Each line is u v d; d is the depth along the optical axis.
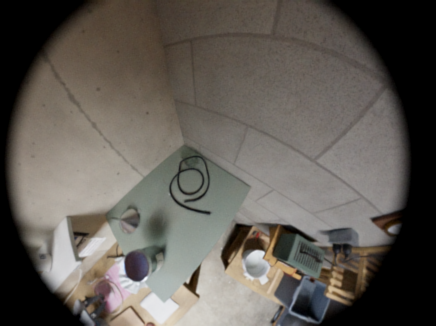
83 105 0.150
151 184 0.442
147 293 0.301
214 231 0.332
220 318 0.540
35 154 0.083
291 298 0.315
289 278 0.465
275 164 0.281
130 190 0.419
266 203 0.457
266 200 0.440
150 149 0.422
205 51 0.177
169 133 0.468
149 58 0.213
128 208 0.367
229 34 0.126
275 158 0.268
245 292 0.731
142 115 0.312
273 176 0.317
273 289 0.480
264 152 0.282
